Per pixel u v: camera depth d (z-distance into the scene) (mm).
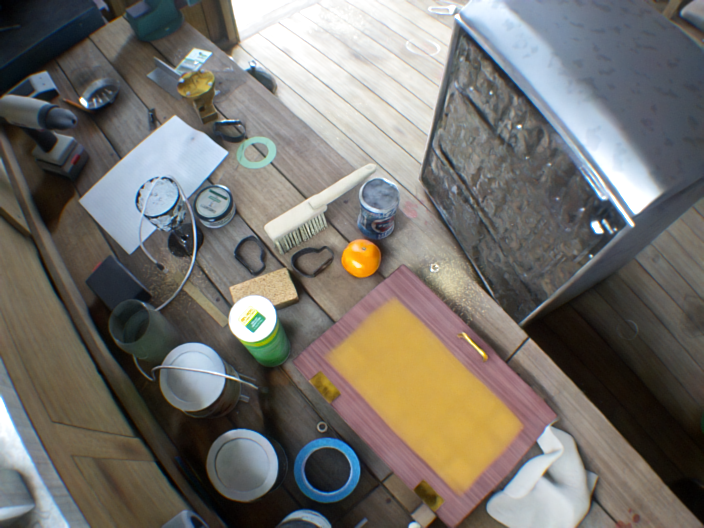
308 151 961
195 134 961
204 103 927
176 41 1125
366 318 778
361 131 2084
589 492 679
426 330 768
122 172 948
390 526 676
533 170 1176
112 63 1103
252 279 817
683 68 985
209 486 701
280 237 824
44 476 341
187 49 1108
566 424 733
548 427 694
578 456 689
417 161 2019
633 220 895
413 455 688
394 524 677
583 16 1049
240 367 783
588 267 1103
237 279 848
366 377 738
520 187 1269
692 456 1468
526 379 768
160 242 880
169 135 986
